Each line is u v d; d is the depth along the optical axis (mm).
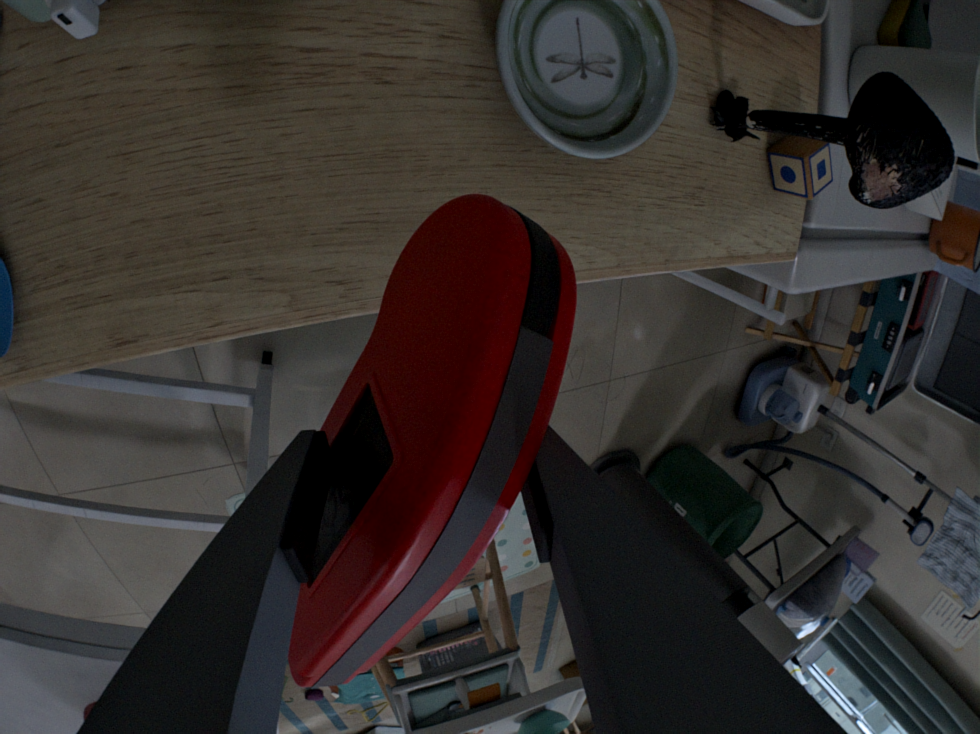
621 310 1383
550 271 72
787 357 1823
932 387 1261
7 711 270
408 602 75
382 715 2098
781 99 238
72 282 144
